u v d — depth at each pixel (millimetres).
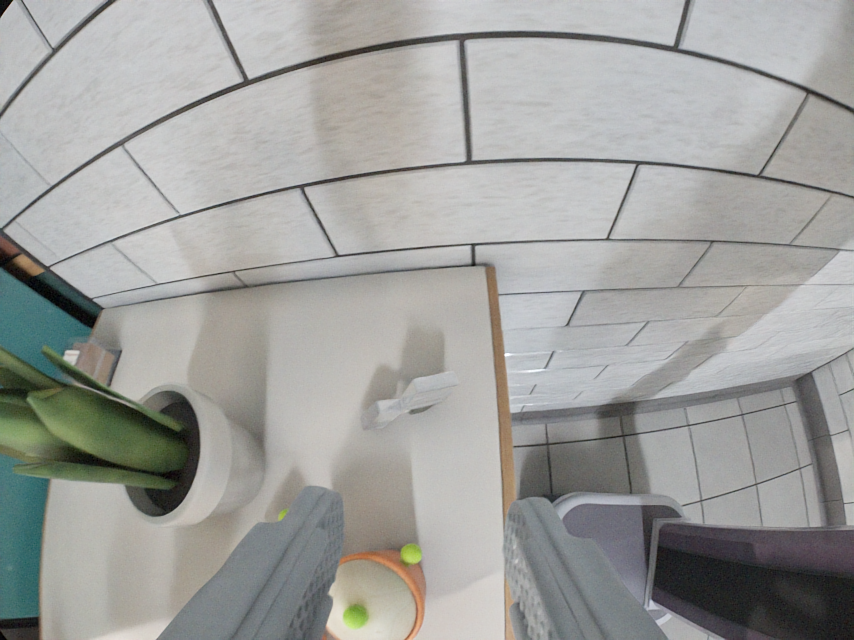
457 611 208
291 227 310
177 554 239
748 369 776
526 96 195
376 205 291
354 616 142
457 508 250
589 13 138
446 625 203
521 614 62
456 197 283
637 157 231
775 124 168
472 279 355
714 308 449
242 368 336
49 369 344
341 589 161
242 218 293
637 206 278
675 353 623
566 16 142
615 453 1044
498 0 138
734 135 190
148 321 395
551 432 1117
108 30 109
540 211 295
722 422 1014
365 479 269
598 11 135
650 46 149
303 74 177
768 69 131
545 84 186
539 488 1030
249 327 362
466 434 279
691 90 167
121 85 148
